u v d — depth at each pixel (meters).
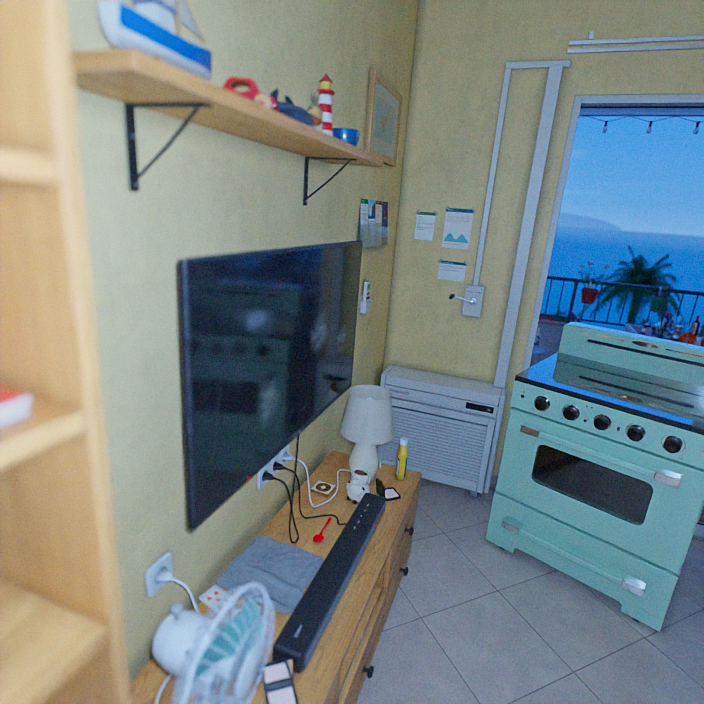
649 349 2.202
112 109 0.792
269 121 0.891
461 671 1.664
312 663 1.121
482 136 2.365
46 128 0.395
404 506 1.749
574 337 2.417
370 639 1.483
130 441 0.962
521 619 1.901
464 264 2.555
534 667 1.699
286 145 1.222
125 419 0.939
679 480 1.681
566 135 2.236
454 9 2.268
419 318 2.723
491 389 2.571
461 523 2.471
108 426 0.901
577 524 2.013
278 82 1.254
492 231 2.462
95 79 0.656
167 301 0.995
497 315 2.562
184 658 0.805
